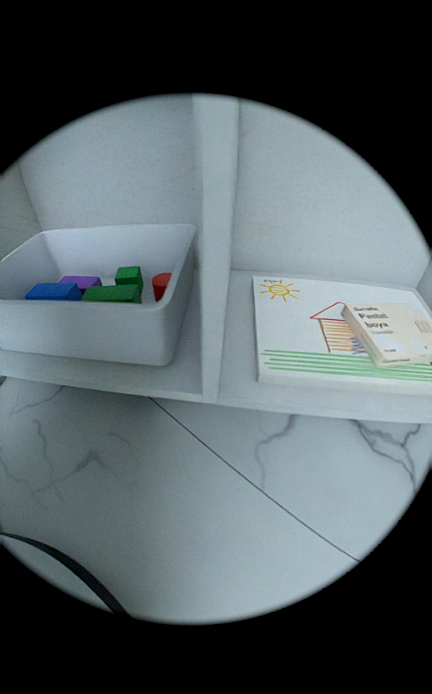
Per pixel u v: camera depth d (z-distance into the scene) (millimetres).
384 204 301
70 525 246
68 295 344
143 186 355
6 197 333
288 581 201
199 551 228
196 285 413
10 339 302
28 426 332
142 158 322
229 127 88
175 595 200
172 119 276
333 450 288
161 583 208
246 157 302
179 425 325
